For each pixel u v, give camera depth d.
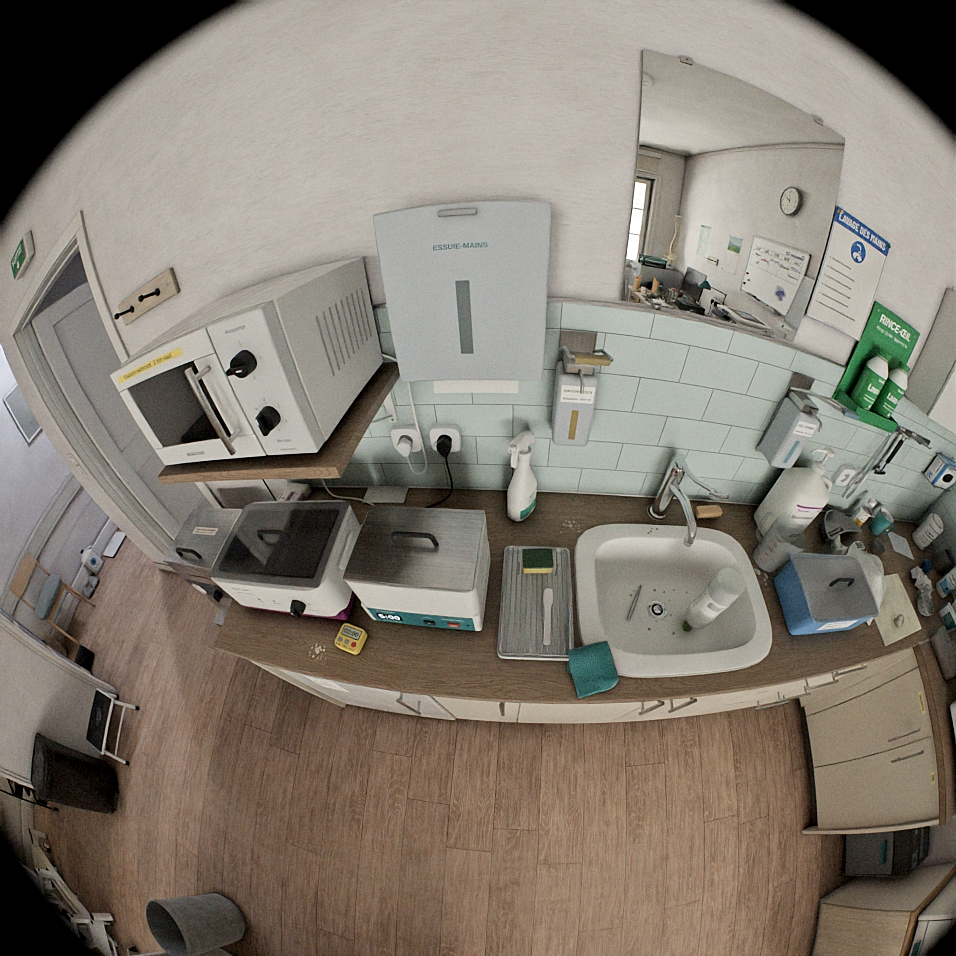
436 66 0.214
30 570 0.938
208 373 0.356
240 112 0.185
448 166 0.393
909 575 0.797
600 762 1.279
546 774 1.256
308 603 0.679
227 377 0.370
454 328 0.544
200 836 0.829
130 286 0.415
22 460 0.825
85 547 1.678
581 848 1.036
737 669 0.680
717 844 0.961
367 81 0.219
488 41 0.171
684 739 1.311
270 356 0.351
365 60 0.175
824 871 0.678
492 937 0.764
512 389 0.708
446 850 1.032
